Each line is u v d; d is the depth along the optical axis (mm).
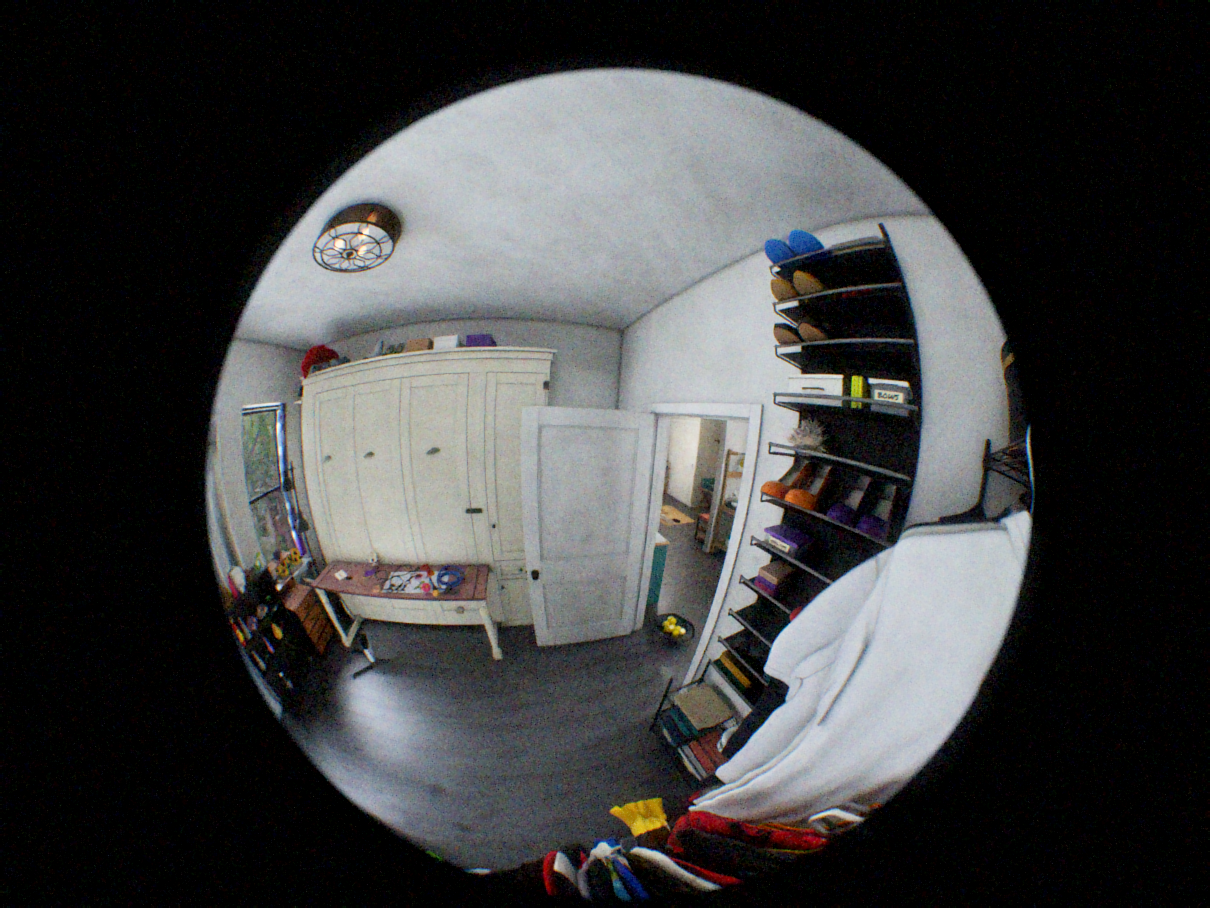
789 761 167
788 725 231
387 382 1324
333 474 1253
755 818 134
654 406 1793
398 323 1435
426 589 1438
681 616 2579
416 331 1585
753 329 930
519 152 261
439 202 381
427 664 1460
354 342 1298
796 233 378
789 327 548
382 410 1367
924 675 63
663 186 478
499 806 510
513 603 2168
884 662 117
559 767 925
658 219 689
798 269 508
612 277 1267
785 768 164
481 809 437
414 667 1368
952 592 67
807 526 772
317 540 1474
